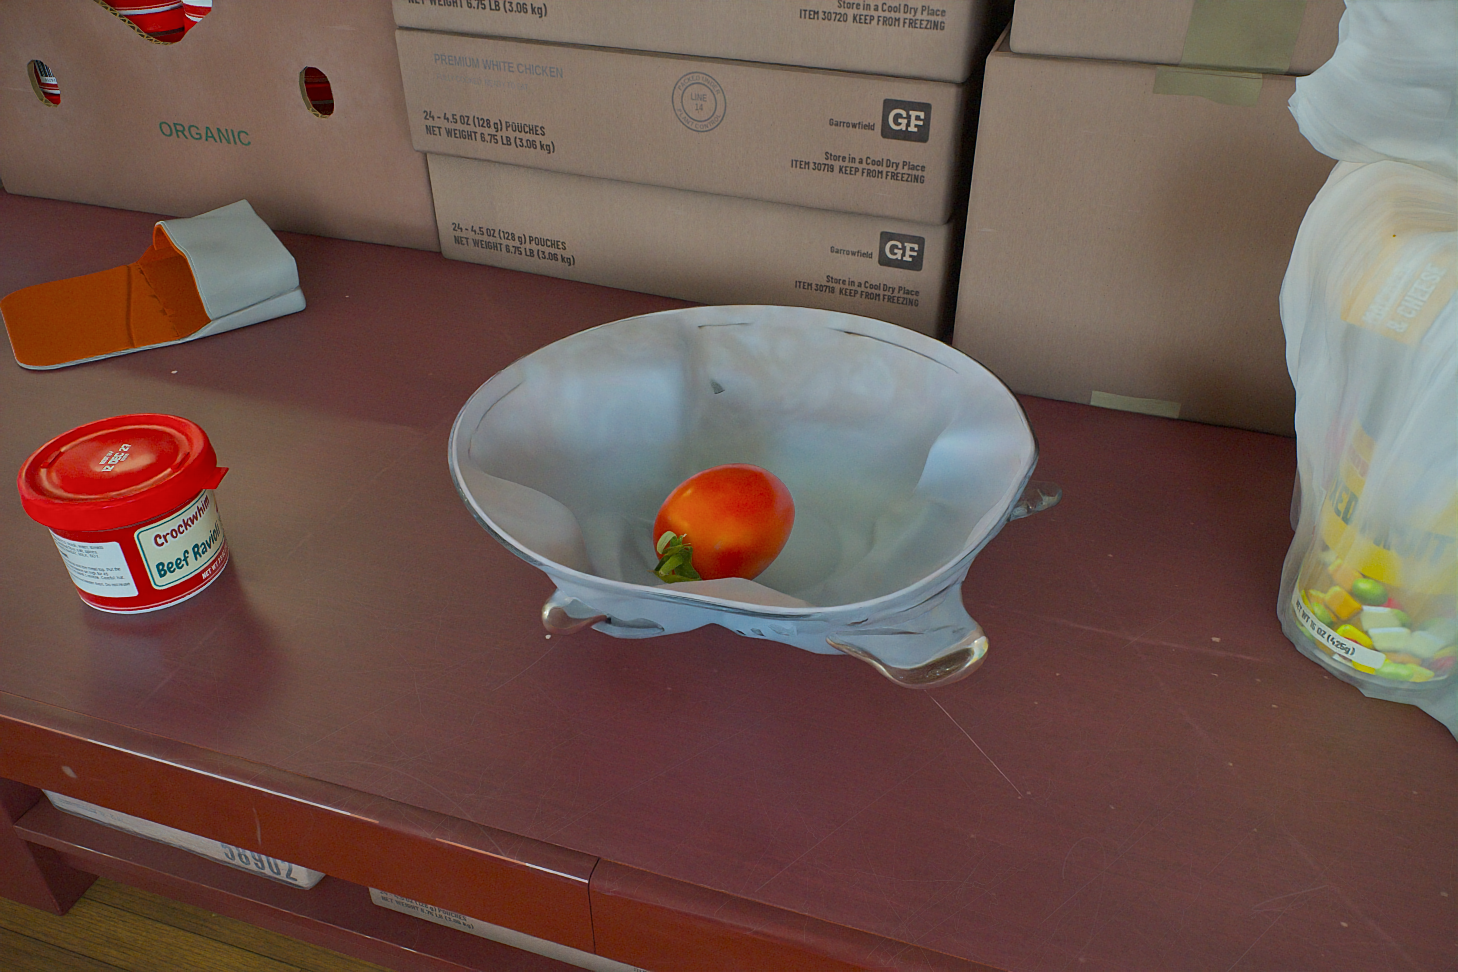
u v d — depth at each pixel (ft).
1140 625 1.692
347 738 1.509
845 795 1.433
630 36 2.254
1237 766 1.472
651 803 1.422
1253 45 1.793
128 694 1.575
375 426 2.143
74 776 1.573
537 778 1.455
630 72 2.289
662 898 1.314
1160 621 1.699
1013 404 1.750
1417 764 1.475
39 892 4.133
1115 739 1.509
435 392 2.246
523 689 1.583
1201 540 1.860
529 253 2.653
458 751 1.491
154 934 4.145
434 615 1.709
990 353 2.203
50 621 1.697
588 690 1.582
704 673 1.609
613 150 2.390
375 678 1.600
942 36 2.053
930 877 1.334
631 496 1.855
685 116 2.293
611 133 2.370
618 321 1.972
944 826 1.394
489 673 1.609
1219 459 2.055
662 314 2.000
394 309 2.544
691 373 2.000
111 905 4.243
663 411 1.920
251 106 2.714
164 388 2.258
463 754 1.487
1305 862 1.352
